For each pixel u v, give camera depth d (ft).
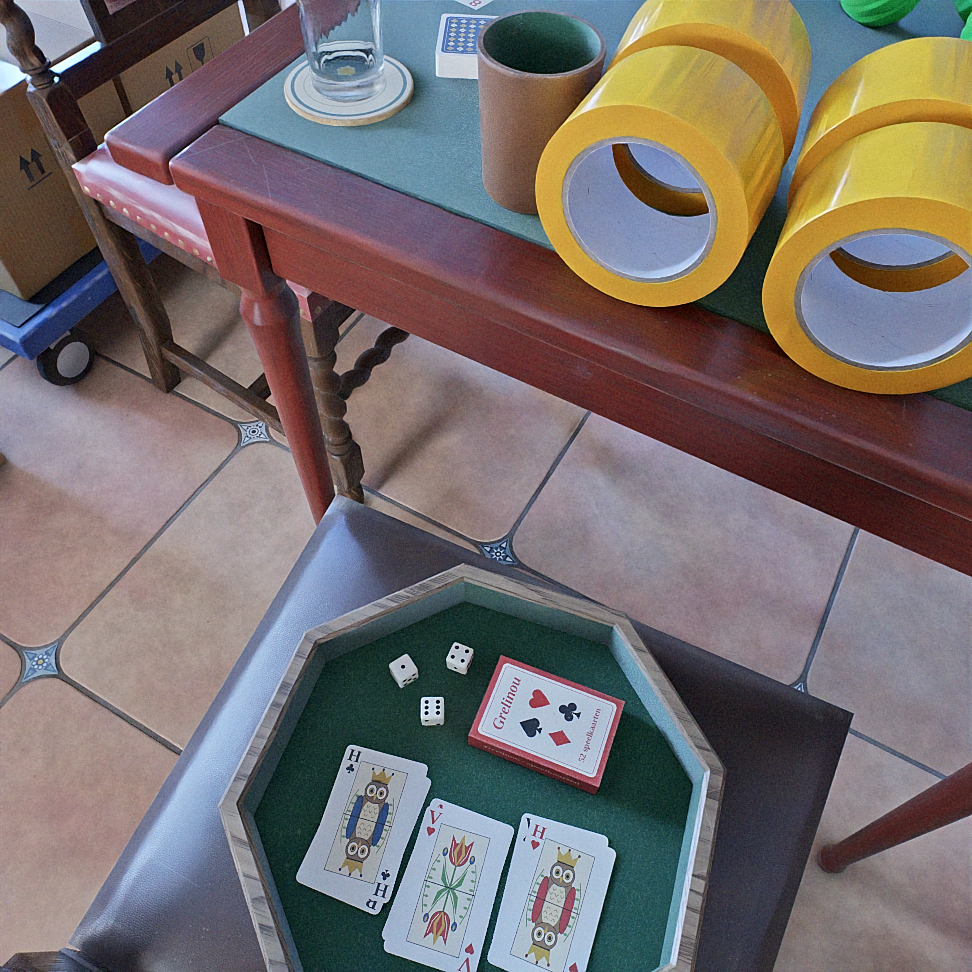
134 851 1.804
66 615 3.726
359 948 1.639
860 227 1.180
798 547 4.010
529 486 4.178
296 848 1.740
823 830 3.279
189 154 1.738
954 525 1.571
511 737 1.816
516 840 1.756
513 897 1.694
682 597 3.844
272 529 4.002
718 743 1.908
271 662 2.010
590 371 1.768
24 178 3.770
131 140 1.760
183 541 3.953
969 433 1.361
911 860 3.224
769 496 4.175
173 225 3.031
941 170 1.146
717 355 1.447
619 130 1.267
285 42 1.994
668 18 1.403
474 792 1.812
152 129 1.783
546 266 1.567
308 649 1.865
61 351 4.274
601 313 1.499
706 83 1.264
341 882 1.700
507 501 4.124
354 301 2.012
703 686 1.996
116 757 3.378
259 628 2.124
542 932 1.659
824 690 3.606
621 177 1.639
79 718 3.465
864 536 4.054
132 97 4.152
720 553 3.982
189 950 1.667
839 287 1.442
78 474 4.157
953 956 3.042
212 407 4.420
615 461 4.277
